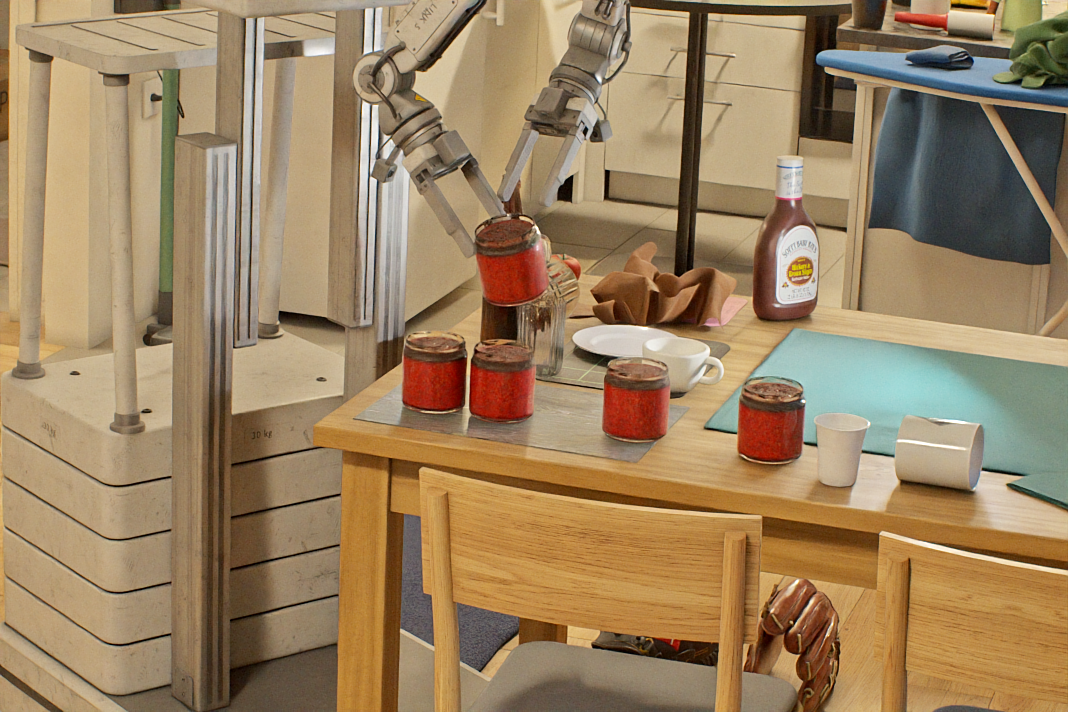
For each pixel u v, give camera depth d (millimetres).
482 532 3019
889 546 2890
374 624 3471
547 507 2967
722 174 7921
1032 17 5819
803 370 3717
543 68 7541
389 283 3836
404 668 4007
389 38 3321
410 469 3409
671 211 8004
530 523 2984
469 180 3378
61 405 3848
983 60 5563
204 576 3751
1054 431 3497
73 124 6193
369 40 3708
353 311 3811
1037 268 5907
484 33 6804
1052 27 5321
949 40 5667
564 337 3838
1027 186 5430
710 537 2937
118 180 3671
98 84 6194
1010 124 5584
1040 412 3577
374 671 3489
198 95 6529
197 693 3797
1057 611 2816
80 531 3837
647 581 2973
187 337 3678
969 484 3226
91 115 6182
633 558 2964
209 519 3732
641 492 3268
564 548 2982
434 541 3041
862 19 5744
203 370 3665
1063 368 3789
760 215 7981
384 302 3839
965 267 5975
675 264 7053
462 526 3029
